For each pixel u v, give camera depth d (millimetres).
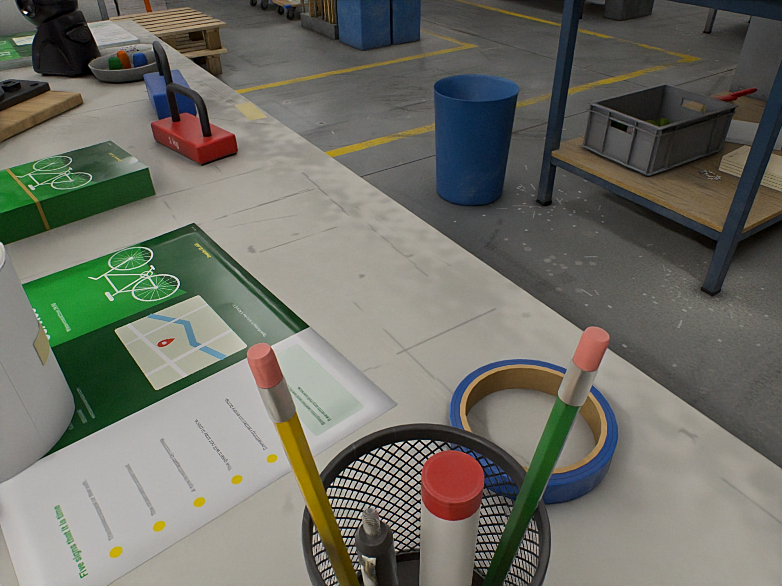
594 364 156
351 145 2757
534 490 187
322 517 189
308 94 3372
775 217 1767
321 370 395
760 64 2498
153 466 334
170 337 425
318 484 182
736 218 1636
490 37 4394
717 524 300
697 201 1808
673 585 276
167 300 461
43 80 940
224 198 599
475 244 2040
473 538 170
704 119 1957
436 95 2104
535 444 343
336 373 393
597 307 1746
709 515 305
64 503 315
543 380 372
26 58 1005
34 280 485
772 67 2463
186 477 328
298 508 311
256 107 819
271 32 4614
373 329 429
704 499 312
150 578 282
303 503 314
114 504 314
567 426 170
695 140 1990
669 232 2088
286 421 162
